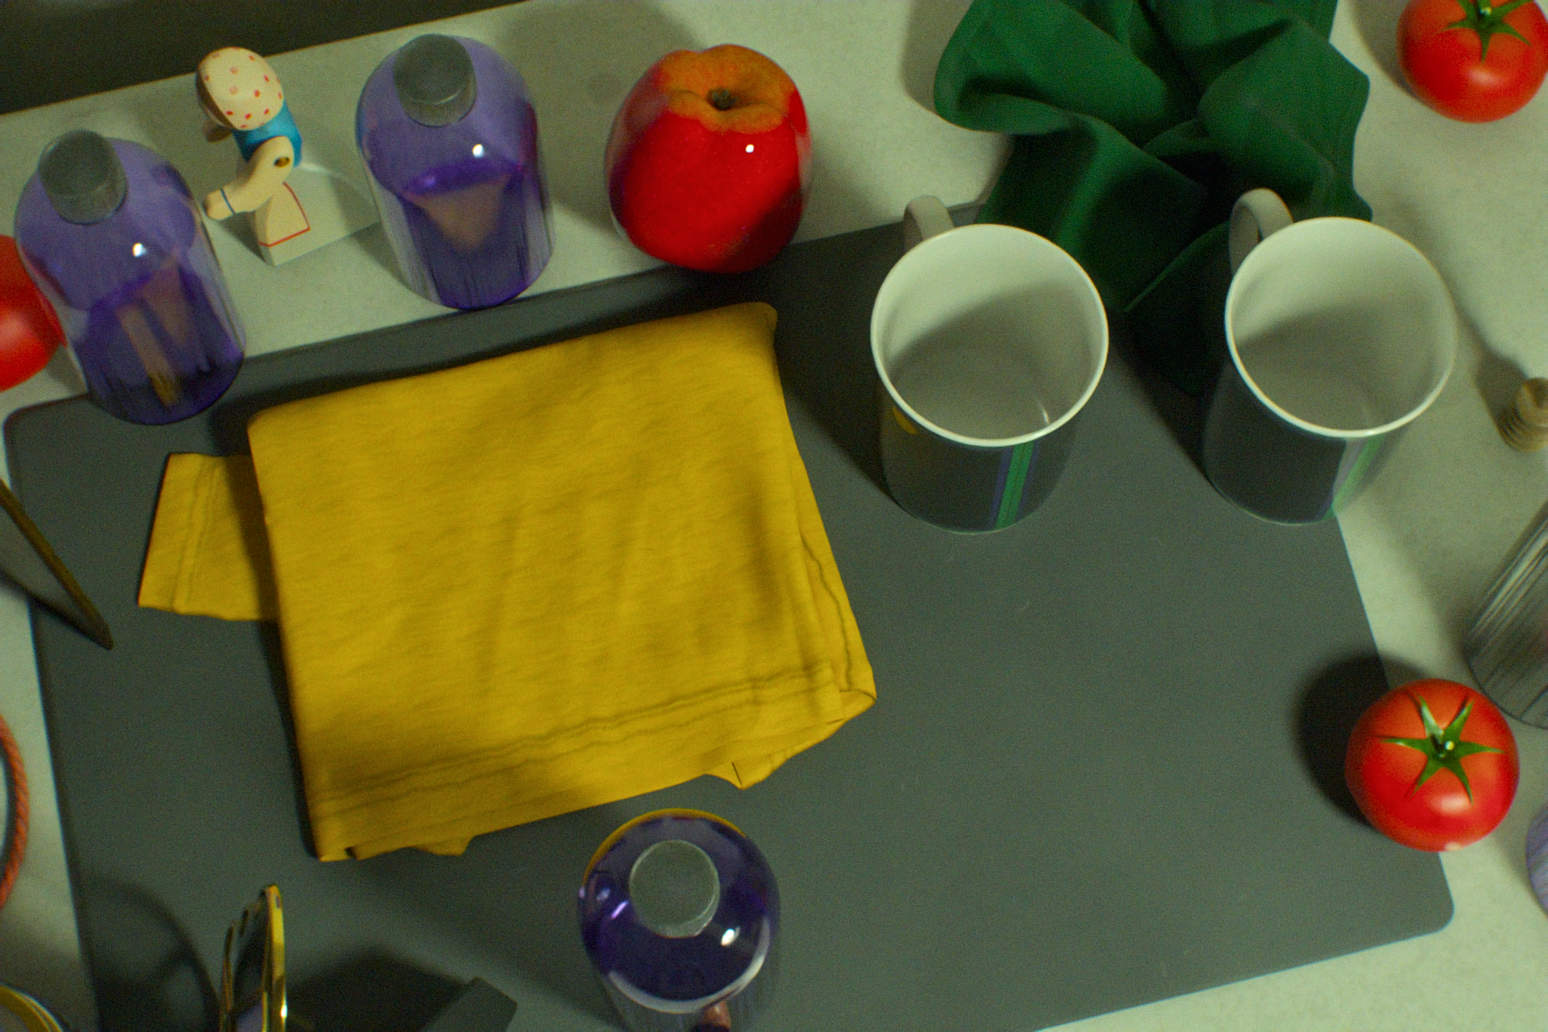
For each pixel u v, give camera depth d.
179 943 0.938
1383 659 0.975
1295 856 0.948
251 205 0.959
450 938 0.939
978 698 0.967
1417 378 0.937
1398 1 1.062
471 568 0.973
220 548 0.982
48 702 0.969
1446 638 0.978
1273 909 0.942
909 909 0.942
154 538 0.983
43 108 1.050
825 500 0.990
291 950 0.937
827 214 1.031
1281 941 0.939
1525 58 1.005
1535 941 0.942
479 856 0.948
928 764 0.959
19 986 0.936
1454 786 0.909
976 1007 0.931
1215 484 0.987
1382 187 1.035
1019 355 0.990
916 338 0.972
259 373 1.006
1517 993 0.936
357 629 0.963
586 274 1.023
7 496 0.830
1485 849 0.953
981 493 0.938
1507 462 1.000
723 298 1.016
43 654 0.971
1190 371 1.005
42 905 0.945
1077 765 0.959
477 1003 0.897
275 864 0.947
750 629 0.965
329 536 0.969
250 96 0.914
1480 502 0.995
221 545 0.982
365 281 1.022
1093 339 0.907
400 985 0.933
